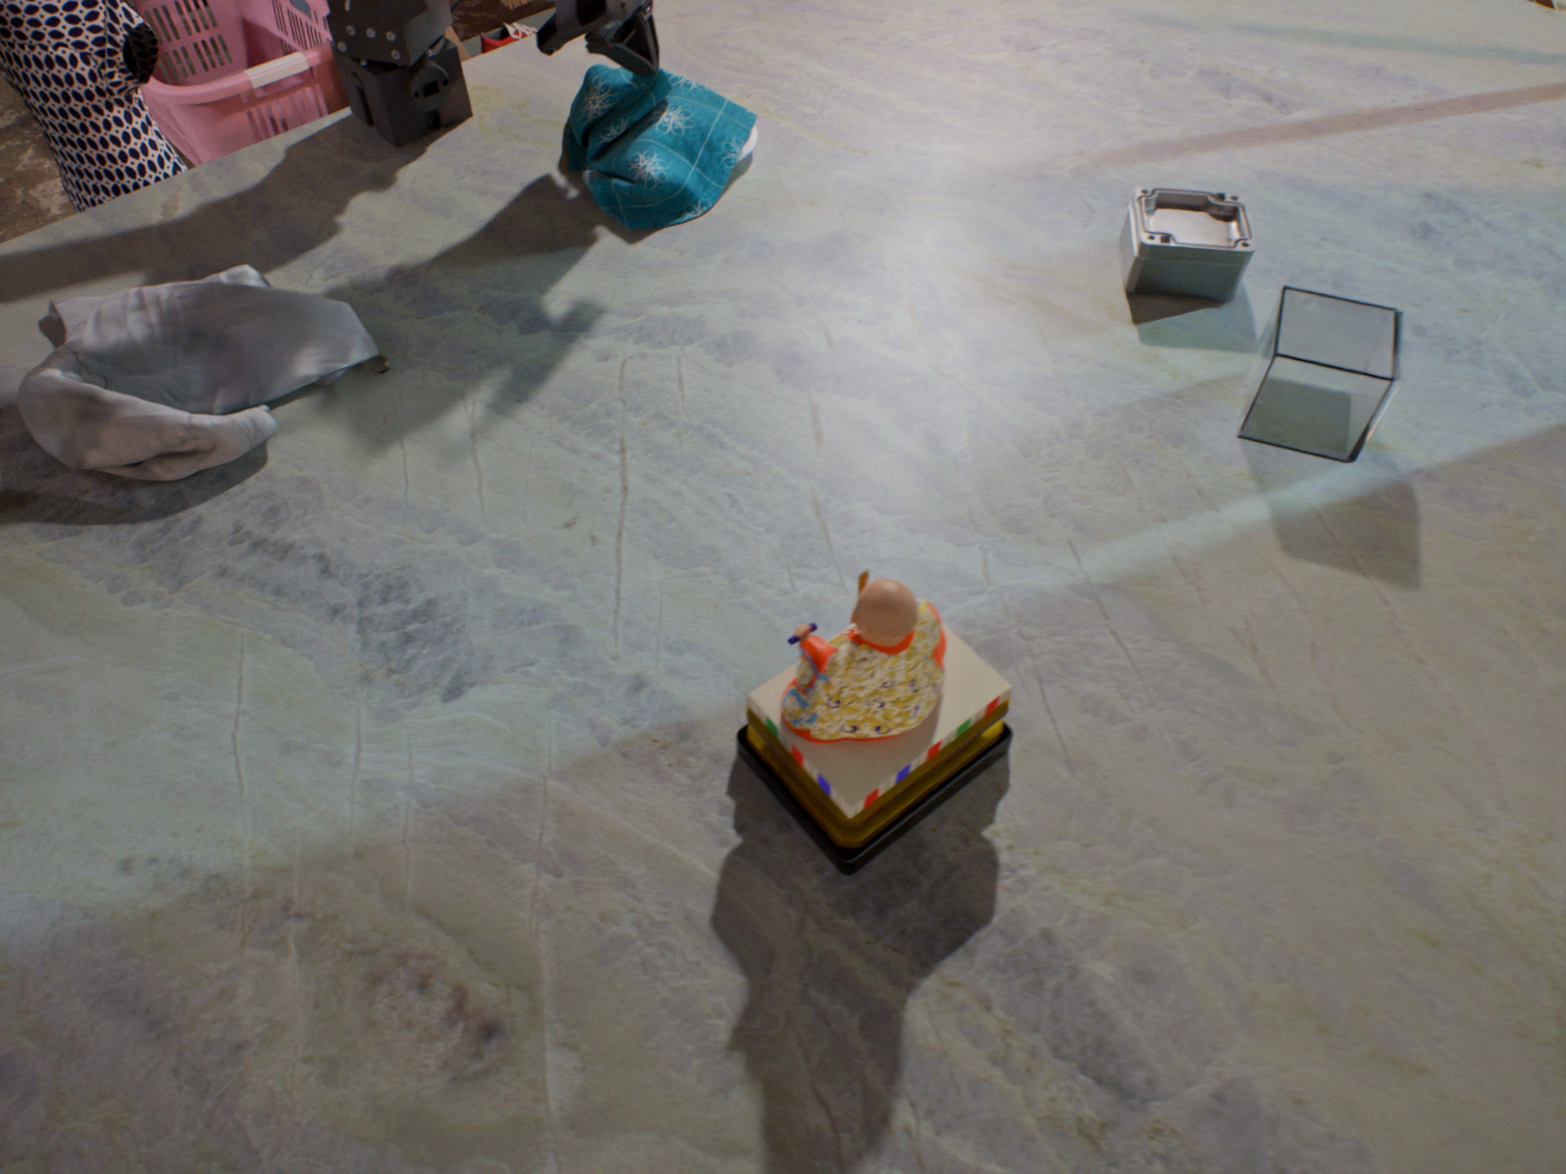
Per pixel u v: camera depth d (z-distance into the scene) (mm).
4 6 1612
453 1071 514
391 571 699
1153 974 543
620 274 891
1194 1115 503
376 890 568
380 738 624
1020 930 556
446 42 993
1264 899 567
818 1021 528
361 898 566
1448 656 661
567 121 1036
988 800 601
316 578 695
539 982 540
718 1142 496
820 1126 500
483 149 1006
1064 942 553
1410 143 1017
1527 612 682
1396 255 910
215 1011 530
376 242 917
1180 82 1085
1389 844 586
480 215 941
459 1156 492
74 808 597
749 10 1177
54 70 1660
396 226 931
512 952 549
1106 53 1121
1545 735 628
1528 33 1150
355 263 899
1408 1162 491
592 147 965
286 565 702
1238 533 721
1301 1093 509
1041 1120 502
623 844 585
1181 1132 499
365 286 880
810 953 549
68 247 911
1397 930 557
